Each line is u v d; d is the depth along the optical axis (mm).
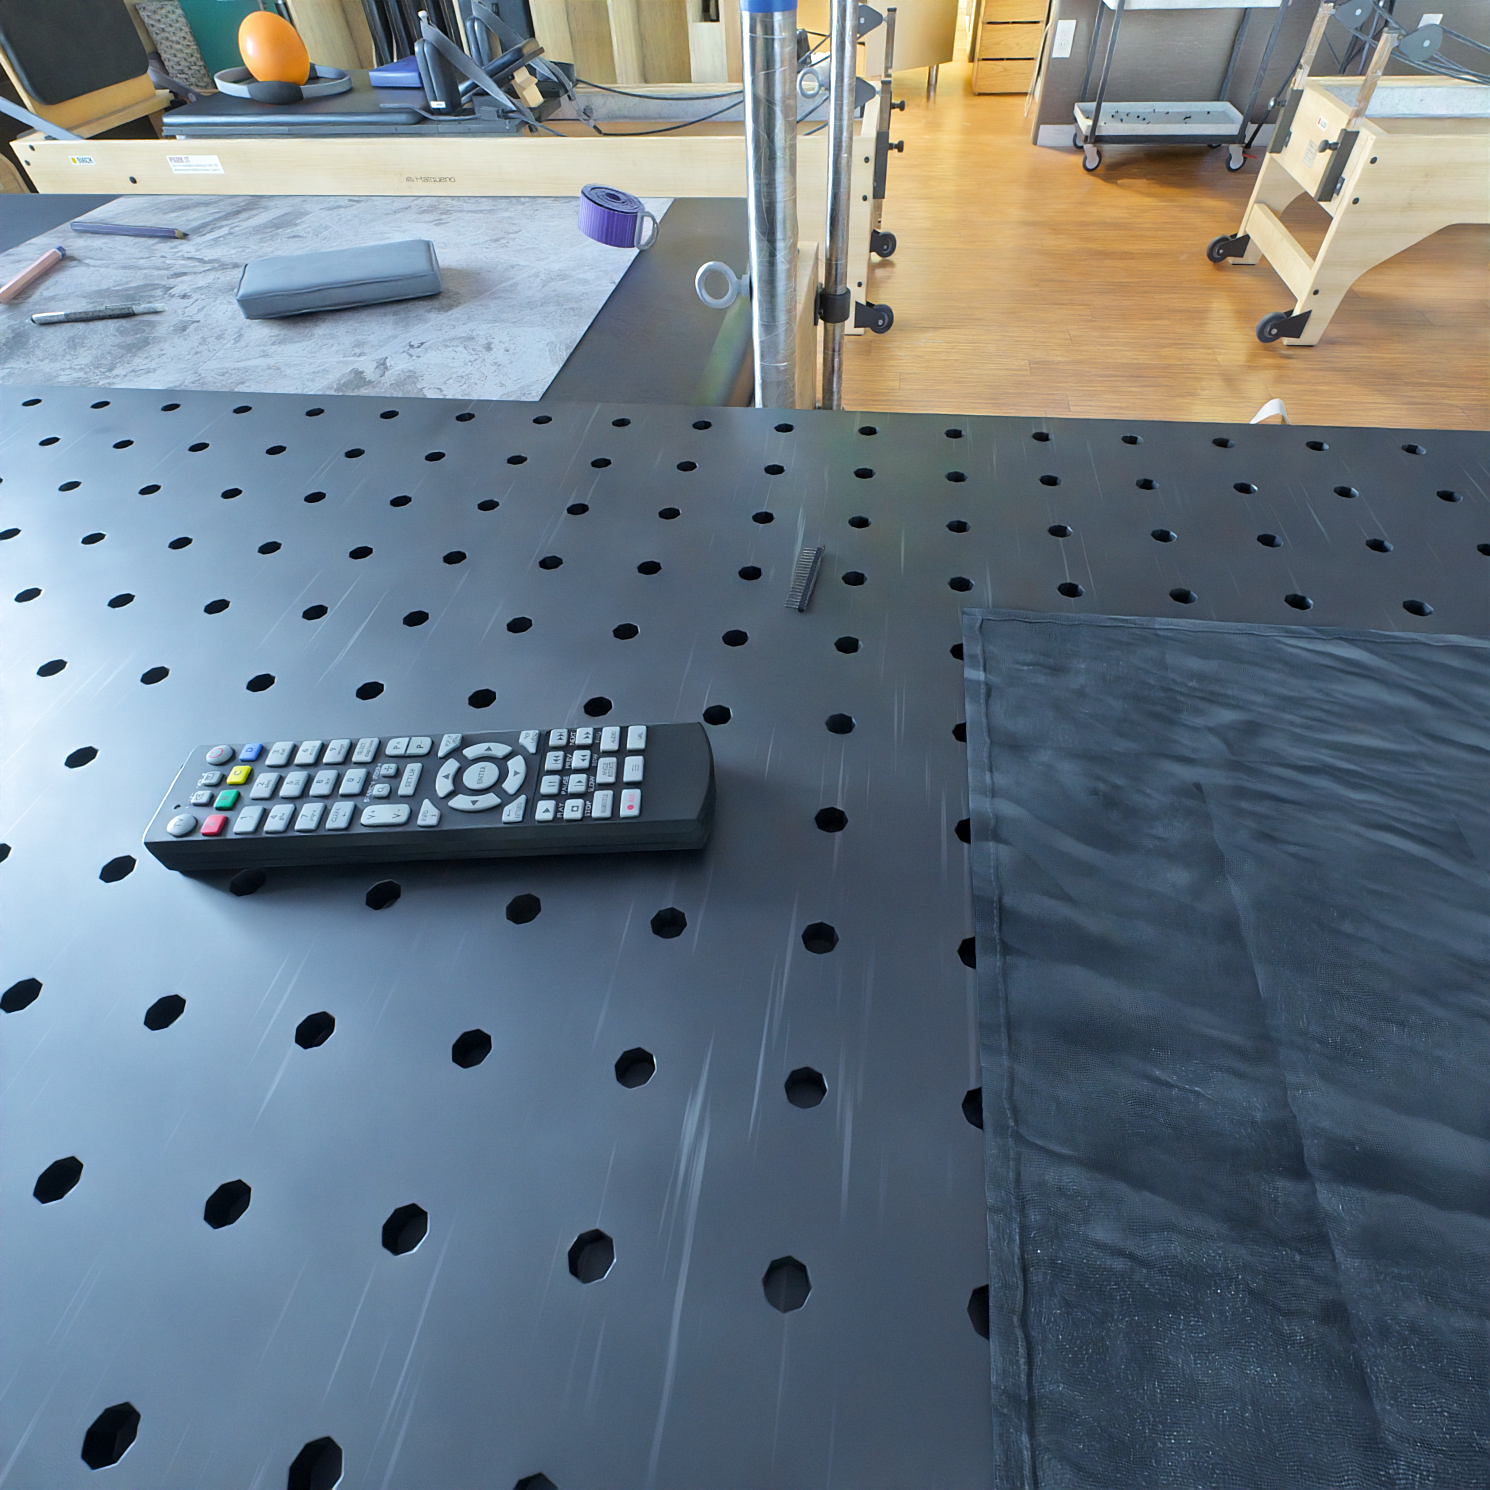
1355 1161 223
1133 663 355
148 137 2571
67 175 2272
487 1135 235
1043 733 330
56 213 1110
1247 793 307
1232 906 276
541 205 1068
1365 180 1942
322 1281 213
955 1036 250
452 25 3290
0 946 281
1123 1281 206
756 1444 189
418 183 2189
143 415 541
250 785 298
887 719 339
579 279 888
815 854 296
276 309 823
